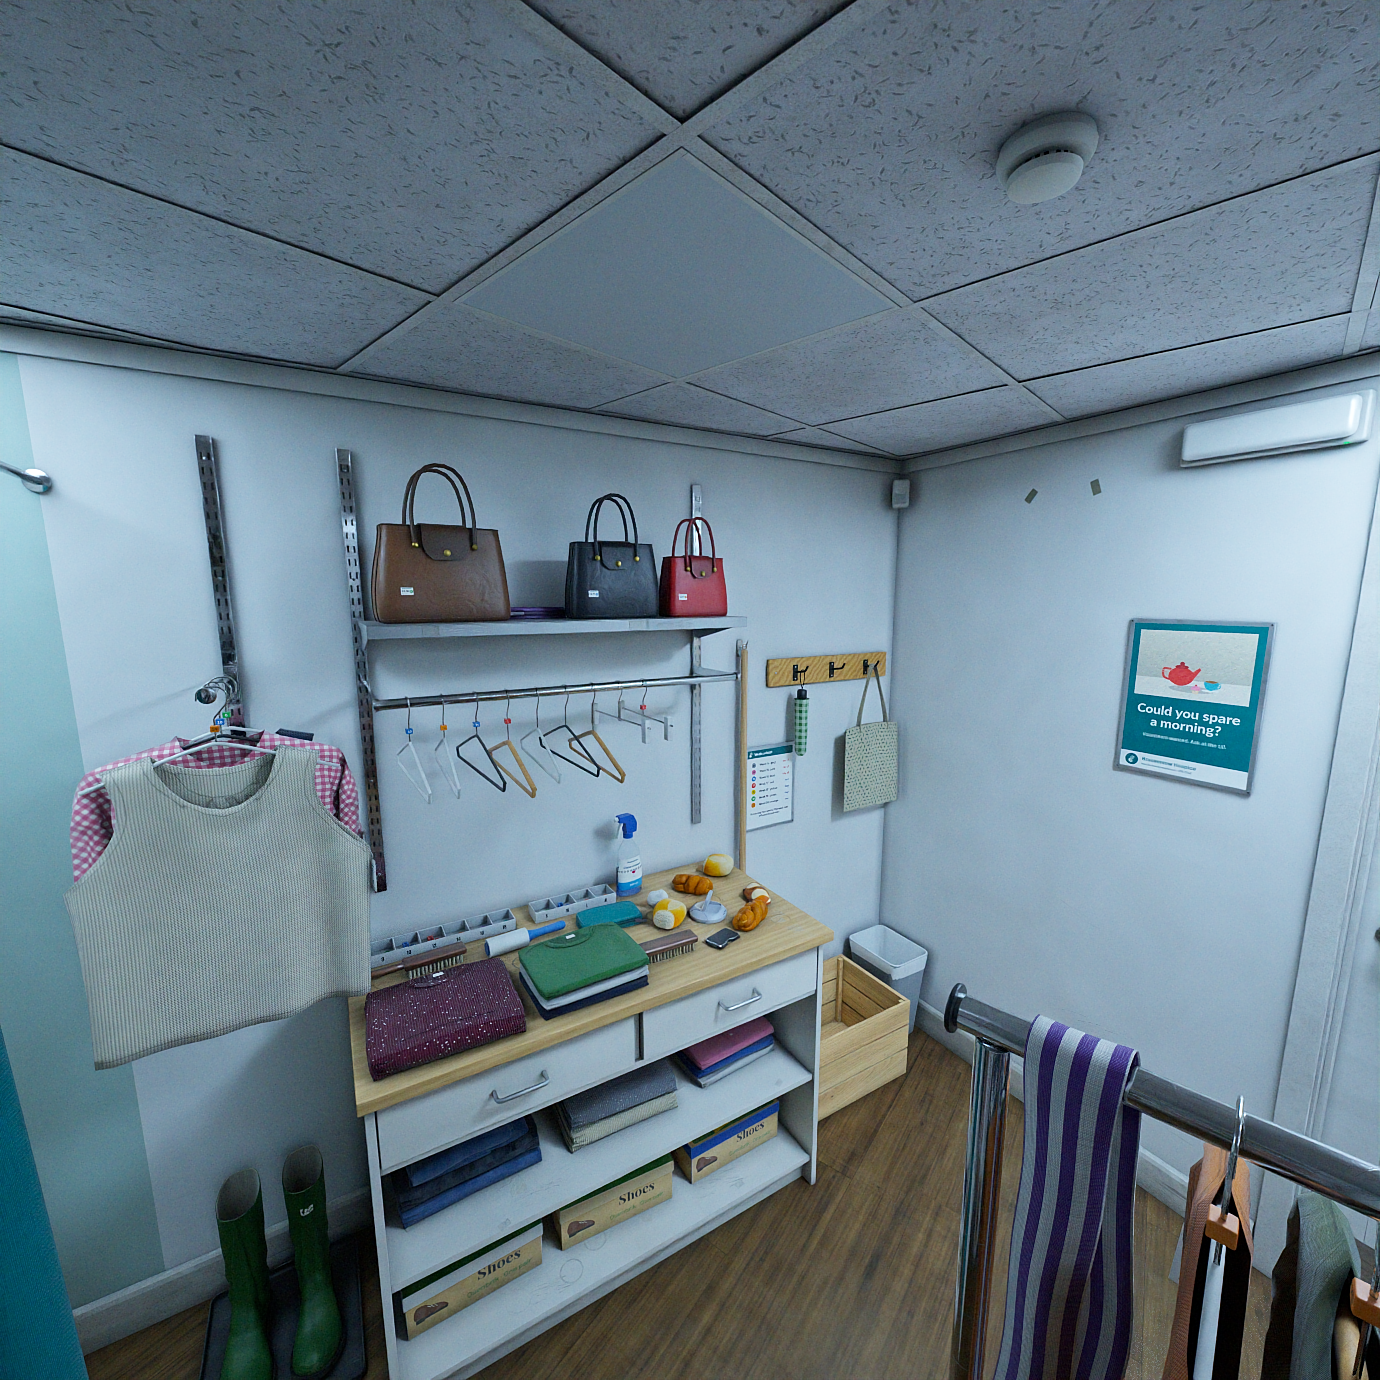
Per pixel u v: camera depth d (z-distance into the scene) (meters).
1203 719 1.691
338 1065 1.718
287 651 1.528
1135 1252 1.731
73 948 1.399
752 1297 1.622
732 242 0.942
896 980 2.467
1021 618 2.114
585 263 1.001
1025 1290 0.434
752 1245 1.752
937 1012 2.549
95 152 0.753
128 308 1.158
